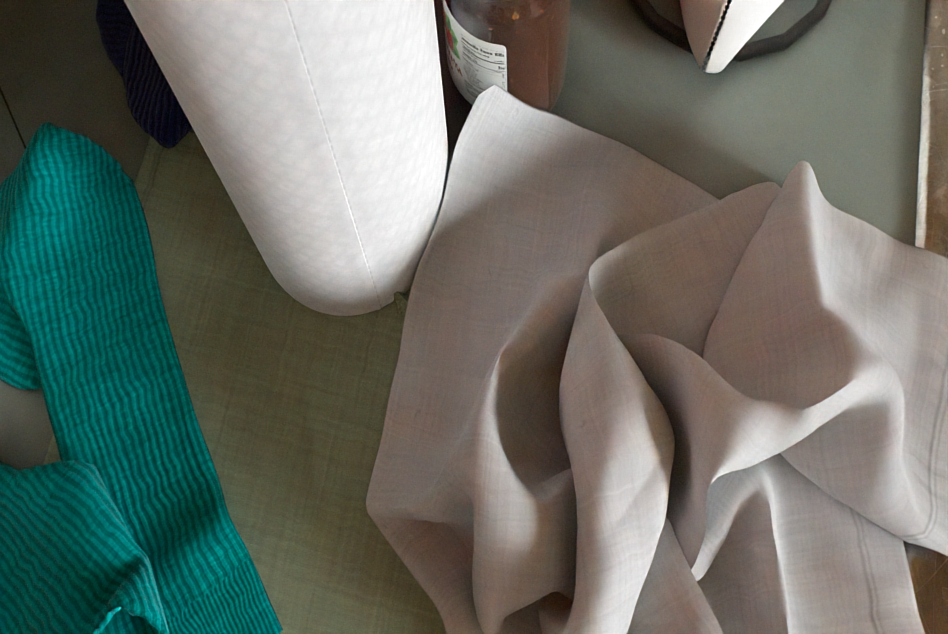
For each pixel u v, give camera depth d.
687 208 0.455
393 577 0.410
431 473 0.409
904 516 0.381
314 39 0.273
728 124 0.471
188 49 0.273
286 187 0.339
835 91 0.473
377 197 0.365
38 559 0.407
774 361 0.385
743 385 0.388
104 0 0.516
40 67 0.511
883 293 0.431
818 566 0.395
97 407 0.438
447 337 0.441
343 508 0.422
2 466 0.422
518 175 0.463
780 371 0.381
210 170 0.482
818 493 0.405
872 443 0.373
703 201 0.456
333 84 0.294
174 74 0.297
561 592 0.373
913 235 0.446
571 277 0.417
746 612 0.384
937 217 0.443
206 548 0.409
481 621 0.365
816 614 0.390
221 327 0.453
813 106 0.471
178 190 0.479
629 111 0.477
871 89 0.472
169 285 0.462
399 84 0.324
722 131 0.470
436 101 0.377
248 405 0.440
